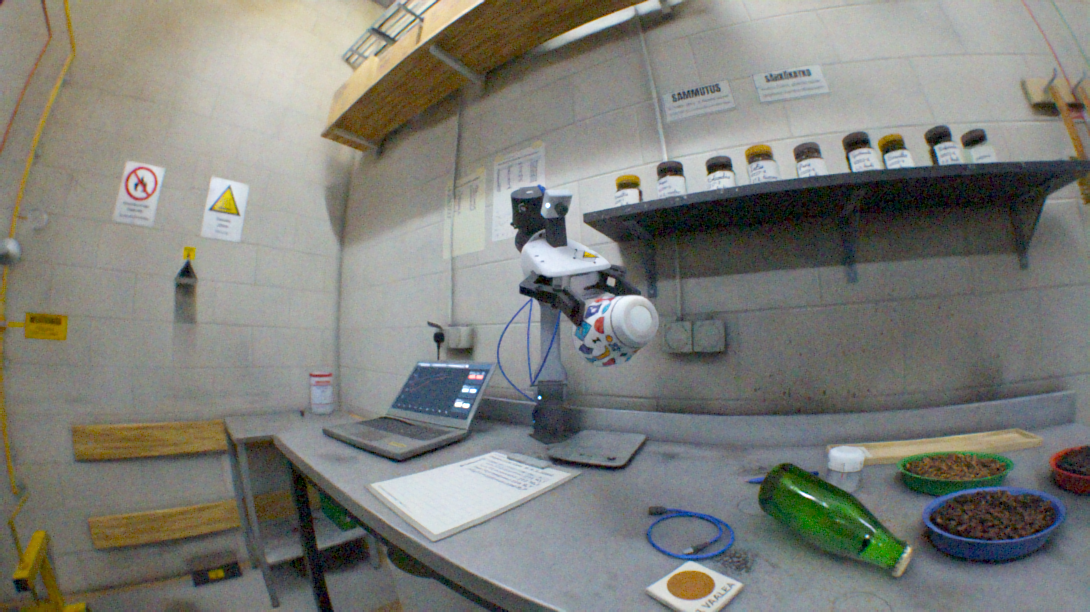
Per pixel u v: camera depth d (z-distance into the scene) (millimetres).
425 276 1354
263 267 1449
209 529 1014
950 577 130
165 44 863
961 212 407
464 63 1156
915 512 248
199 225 1165
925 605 122
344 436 750
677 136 824
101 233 767
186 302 1115
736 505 419
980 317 378
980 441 316
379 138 1631
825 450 542
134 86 789
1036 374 269
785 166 666
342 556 1406
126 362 856
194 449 1050
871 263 548
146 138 895
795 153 576
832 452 404
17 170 394
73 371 644
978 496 178
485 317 1156
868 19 491
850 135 477
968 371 389
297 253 1608
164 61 884
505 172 1151
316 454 646
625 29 917
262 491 1305
